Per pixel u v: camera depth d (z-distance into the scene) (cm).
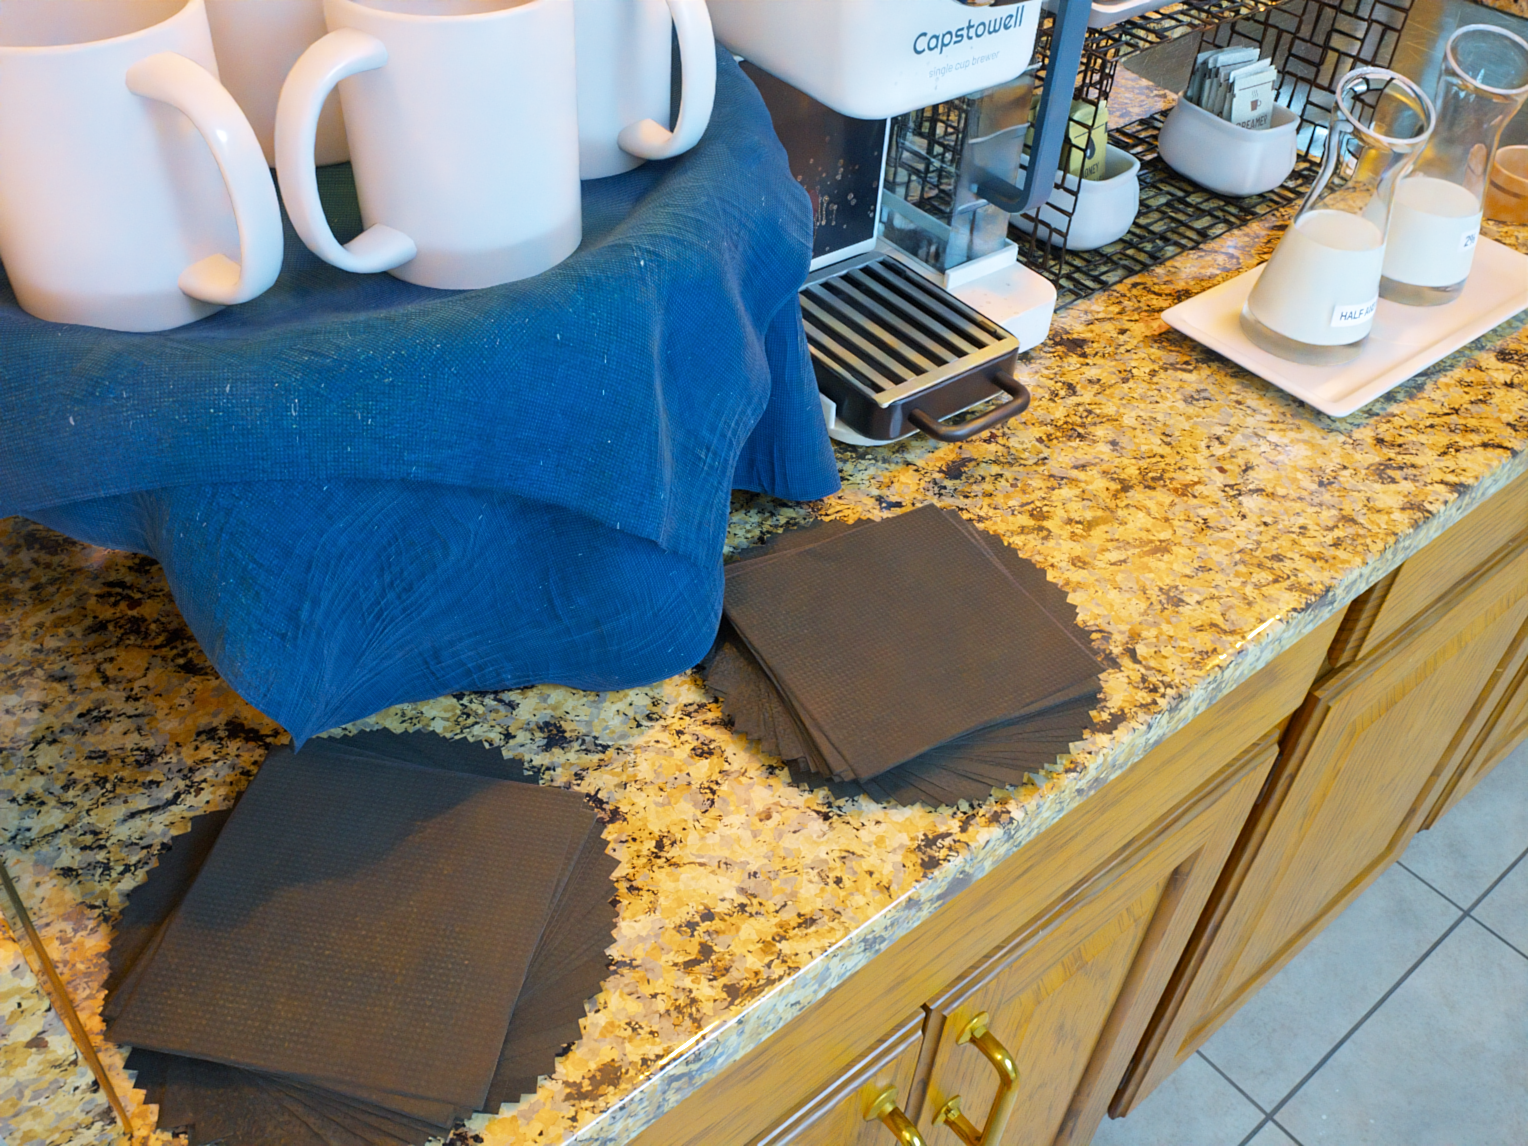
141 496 42.1
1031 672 56.3
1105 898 75.8
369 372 41.7
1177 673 58.9
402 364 42.0
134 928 46.8
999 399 73.7
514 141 44.6
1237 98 89.2
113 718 54.4
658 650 54.2
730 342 49.8
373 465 41.7
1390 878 162.2
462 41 41.7
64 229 41.8
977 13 58.6
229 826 49.0
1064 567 63.7
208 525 41.4
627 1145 50.6
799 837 51.6
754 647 56.7
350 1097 42.0
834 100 59.0
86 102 39.5
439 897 47.1
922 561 61.0
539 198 46.5
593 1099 43.6
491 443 44.1
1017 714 54.5
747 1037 47.1
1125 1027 100.5
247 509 41.2
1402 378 74.4
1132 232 88.0
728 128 53.7
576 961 46.4
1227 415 73.6
